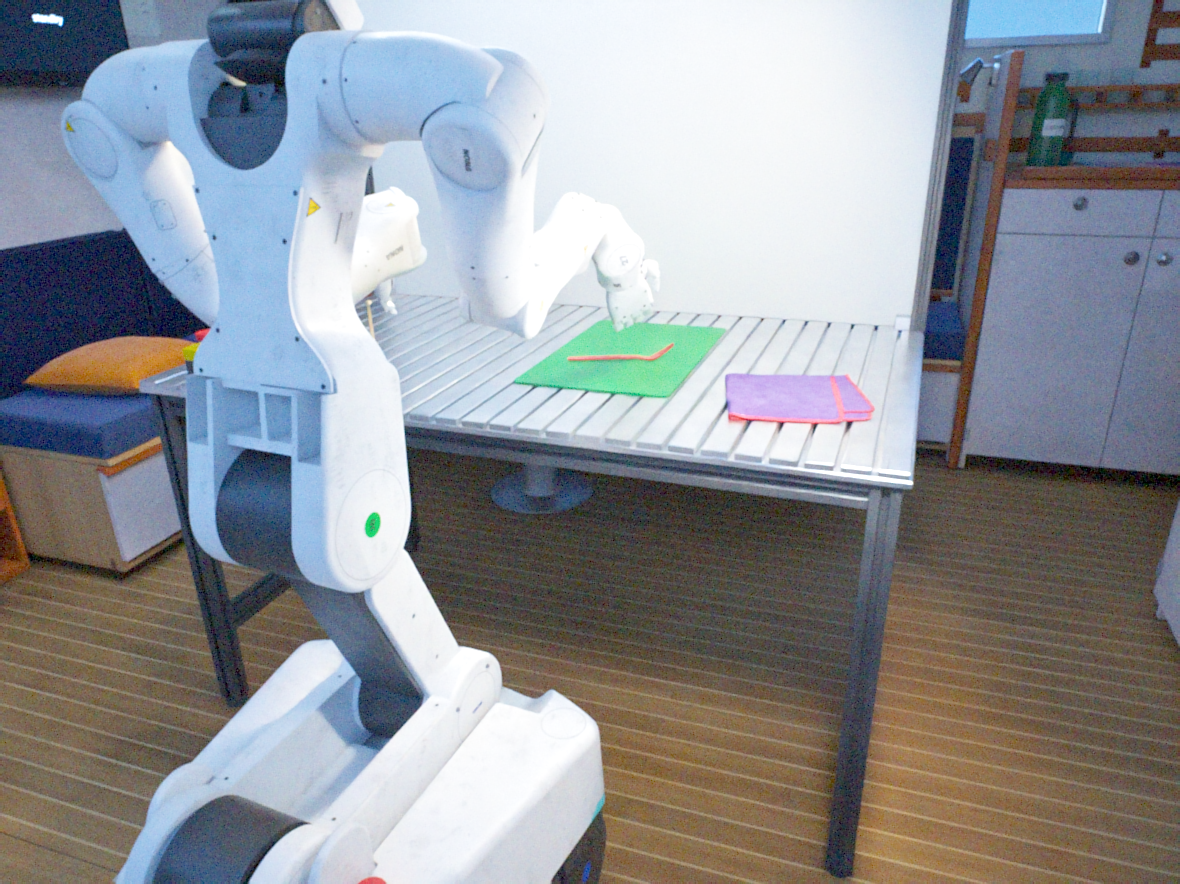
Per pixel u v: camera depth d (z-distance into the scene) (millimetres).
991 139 2564
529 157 817
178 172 960
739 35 1683
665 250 1901
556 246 1124
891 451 1171
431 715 1143
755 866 1436
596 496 2775
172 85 844
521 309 988
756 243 1823
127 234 2765
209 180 855
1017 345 2690
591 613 2149
